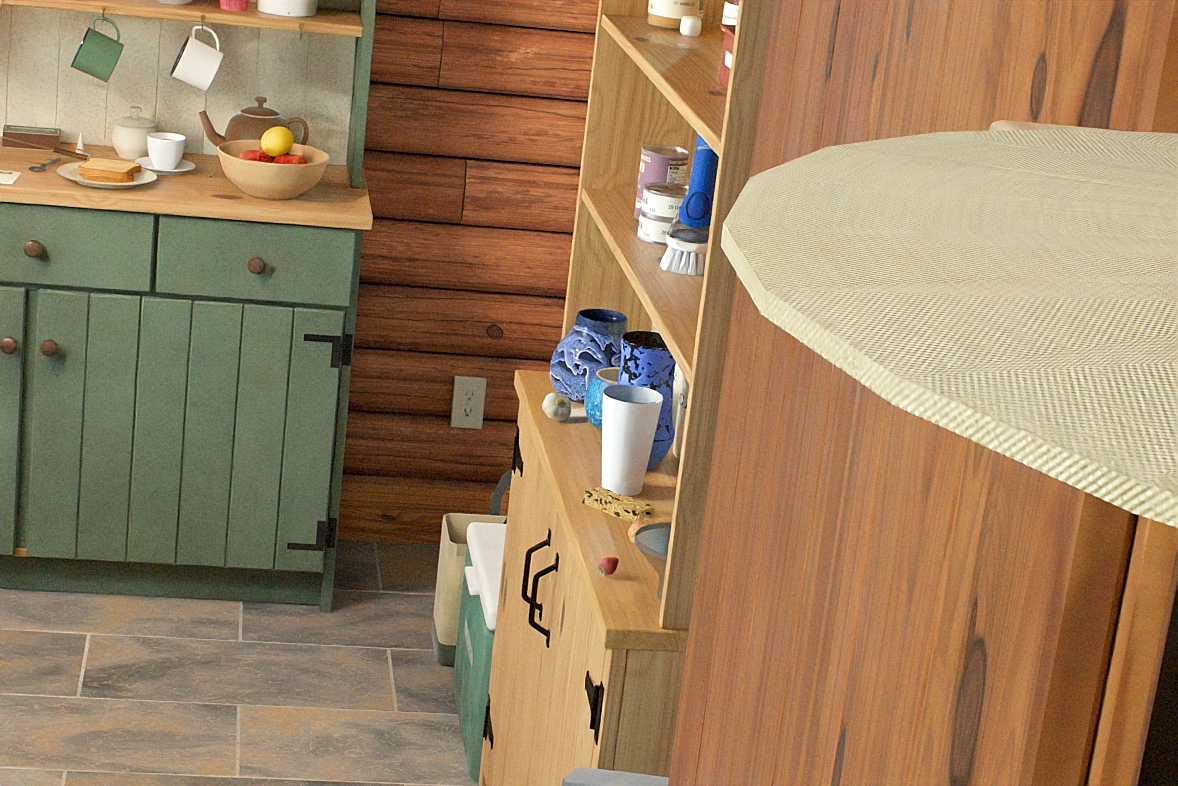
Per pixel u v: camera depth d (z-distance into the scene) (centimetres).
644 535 308.6
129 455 480.4
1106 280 37.0
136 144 492.7
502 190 523.4
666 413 352.7
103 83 501.3
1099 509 65.9
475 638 436.8
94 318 470.8
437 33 512.4
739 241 39.0
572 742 321.8
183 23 499.8
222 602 498.1
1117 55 65.7
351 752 437.0
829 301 35.5
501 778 391.5
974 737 74.6
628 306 396.4
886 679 89.6
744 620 131.2
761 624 124.4
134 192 467.1
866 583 95.7
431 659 482.0
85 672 457.2
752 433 135.7
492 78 516.5
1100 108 67.0
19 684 448.8
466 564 459.7
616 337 382.9
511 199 524.3
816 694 105.1
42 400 474.5
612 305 396.0
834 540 104.3
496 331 533.8
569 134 522.3
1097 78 67.6
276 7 485.3
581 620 321.1
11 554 483.4
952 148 49.0
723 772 133.8
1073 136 52.5
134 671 460.2
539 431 368.3
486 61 514.6
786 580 117.2
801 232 39.7
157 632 479.4
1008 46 79.4
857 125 109.2
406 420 538.8
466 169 522.6
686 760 152.4
